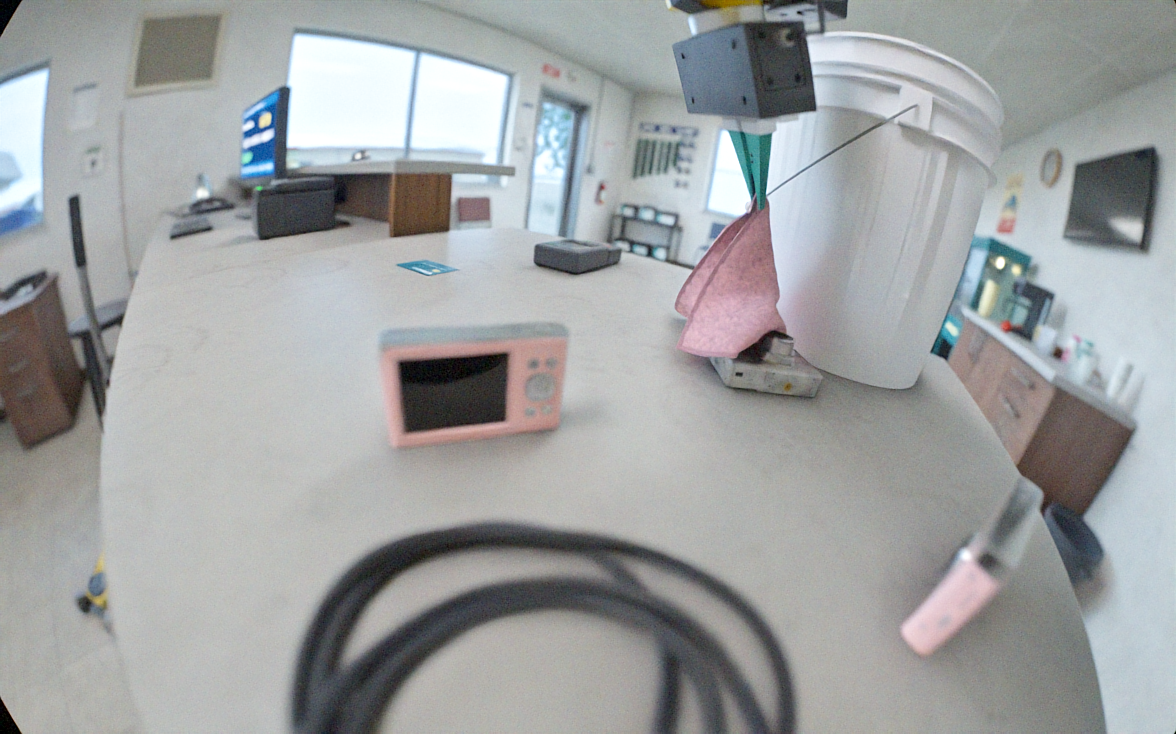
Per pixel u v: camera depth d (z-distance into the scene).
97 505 0.664
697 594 0.143
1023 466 0.982
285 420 0.192
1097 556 0.581
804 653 0.117
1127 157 0.559
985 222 2.705
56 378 0.741
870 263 0.326
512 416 0.218
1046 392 0.914
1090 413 0.755
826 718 0.091
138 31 0.672
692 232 5.569
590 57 3.795
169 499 0.116
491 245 0.721
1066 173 1.232
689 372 0.333
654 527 0.175
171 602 0.078
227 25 1.184
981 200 0.281
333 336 0.298
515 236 0.846
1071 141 1.108
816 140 0.327
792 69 0.204
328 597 0.103
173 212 1.293
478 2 2.359
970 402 0.380
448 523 0.158
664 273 0.692
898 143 0.268
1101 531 0.646
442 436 0.204
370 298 0.390
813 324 0.382
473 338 0.188
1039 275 1.634
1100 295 0.952
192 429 0.160
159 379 0.188
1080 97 0.824
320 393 0.224
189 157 1.432
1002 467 0.246
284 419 0.193
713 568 0.156
